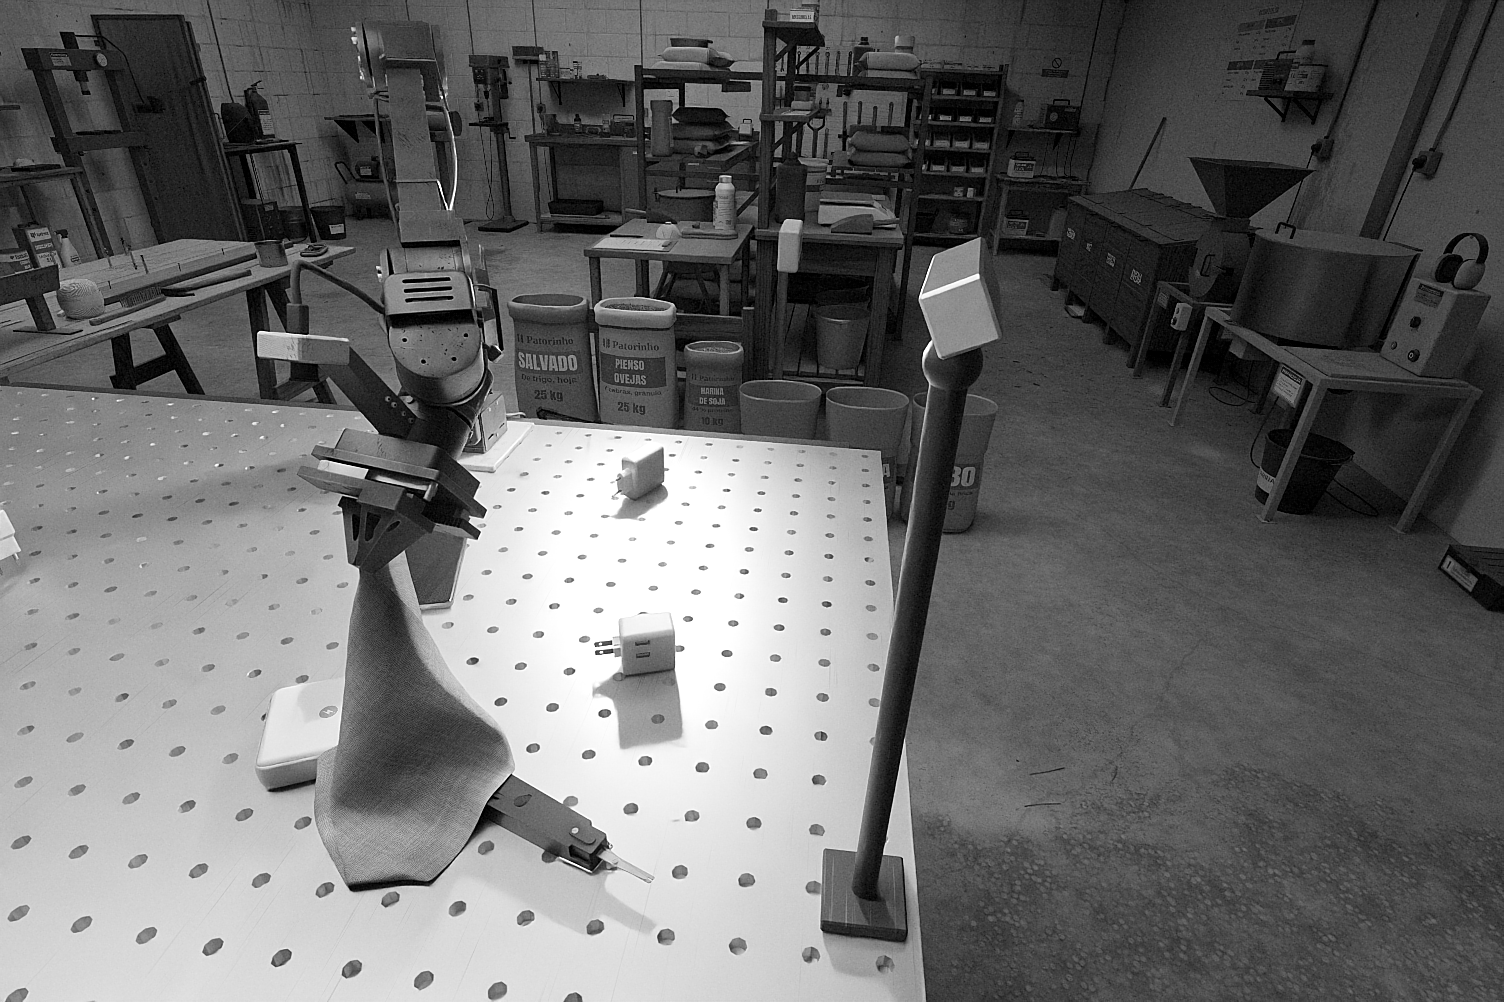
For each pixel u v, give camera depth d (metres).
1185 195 5.289
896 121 7.315
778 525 1.005
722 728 0.687
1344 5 3.669
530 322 2.813
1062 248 5.953
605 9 7.145
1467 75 2.885
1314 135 3.857
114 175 5.472
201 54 6.127
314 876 0.544
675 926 0.523
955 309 0.295
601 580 0.882
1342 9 3.683
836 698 0.726
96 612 0.795
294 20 7.142
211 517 0.973
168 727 0.661
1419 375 2.604
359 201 7.875
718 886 0.551
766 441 1.246
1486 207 2.769
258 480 1.064
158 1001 0.464
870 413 2.513
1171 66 5.660
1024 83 7.072
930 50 7.027
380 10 7.337
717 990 0.486
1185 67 5.419
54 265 1.942
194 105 5.394
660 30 7.181
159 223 5.530
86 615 0.790
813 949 0.515
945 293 0.294
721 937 0.517
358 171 7.766
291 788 0.610
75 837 0.561
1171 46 5.684
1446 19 2.972
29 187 4.874
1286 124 4.114
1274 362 3.762
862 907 0.527
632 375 2.862
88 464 1.089
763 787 0.631
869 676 0.754
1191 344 4.353
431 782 0.595
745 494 1.077
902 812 0.613
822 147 7.497
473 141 7.845
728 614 0.834
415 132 0.687
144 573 0.860
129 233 5.641
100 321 2.081
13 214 4.791
